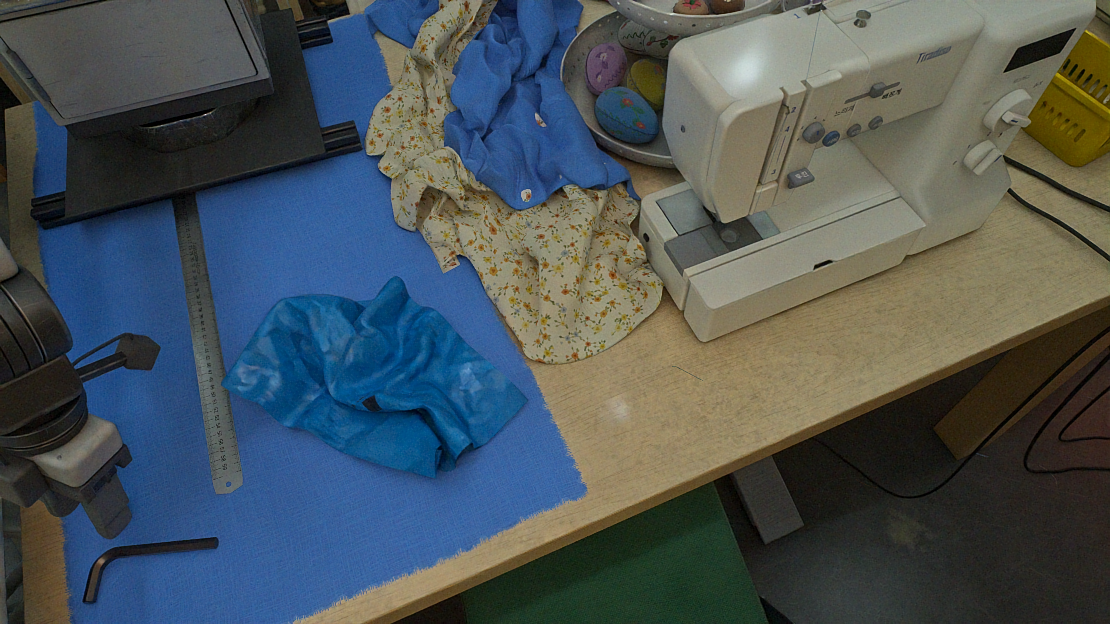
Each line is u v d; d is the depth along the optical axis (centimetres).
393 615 70.5
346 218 94.7
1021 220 92.0
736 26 67.0
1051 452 153.0
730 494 149.9
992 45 66.8
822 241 81.2
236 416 80.2
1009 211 92.8
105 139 98.2
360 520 73.7
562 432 78.3
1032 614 136.5
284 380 78.3
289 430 79.1
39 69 81.7
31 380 52.5
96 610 69.7
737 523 146.8
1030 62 70.2
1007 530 144.7
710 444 77.2
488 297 87.7
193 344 85.0
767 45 65.5
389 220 94.4
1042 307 85.1
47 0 76.3
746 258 80.2
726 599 92.3
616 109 96.1
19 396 52.1
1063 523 145.2
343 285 89.1
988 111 74.2
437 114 100.0
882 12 67.6
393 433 76.5
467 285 88.7
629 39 105.9
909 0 68.9
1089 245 88.0
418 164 91.1
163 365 83.8
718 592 92.8
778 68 63.9
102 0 78.4
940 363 81.6
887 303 85.9
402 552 71.9
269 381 77.9
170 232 94.2
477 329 85.3
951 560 142.0
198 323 86.6
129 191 93.1
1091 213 92.3
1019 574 140.3
